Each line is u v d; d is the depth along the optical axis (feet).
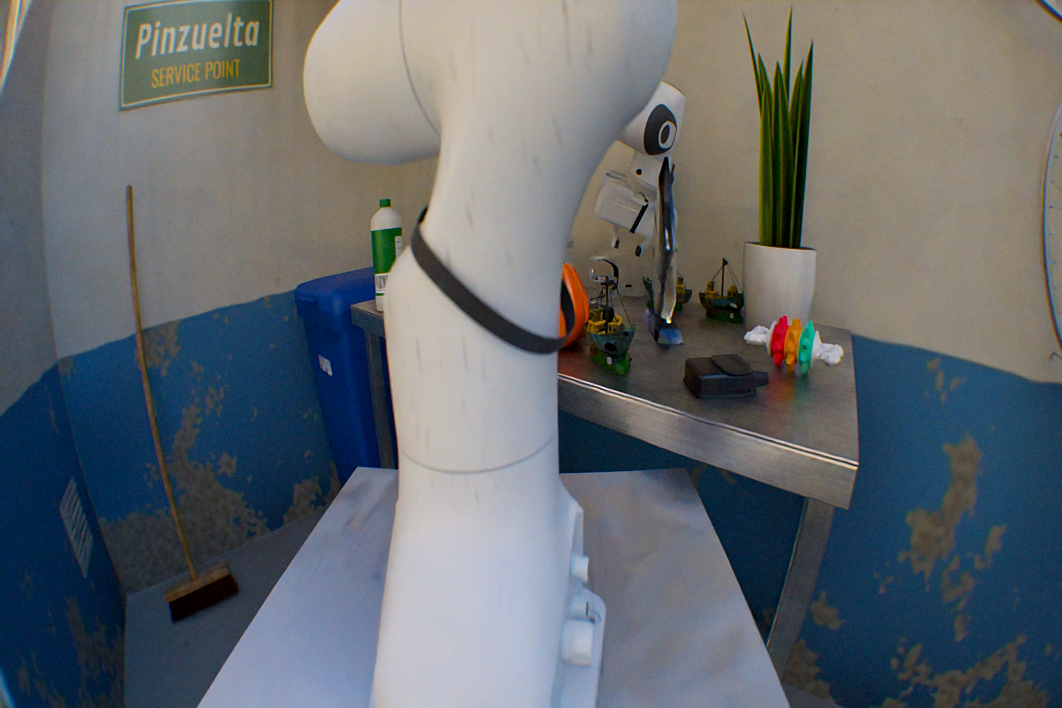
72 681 1.234
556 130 0.555
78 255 2.635
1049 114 0.883
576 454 4.381
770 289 2.039
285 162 4.754
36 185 1.908
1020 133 1.119
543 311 0.707
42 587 1.257
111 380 3.139
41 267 2.125
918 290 1.911
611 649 0.877
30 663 0.759
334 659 0.819
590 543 1.226
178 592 3.254
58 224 2.340
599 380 1.769
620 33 0.476
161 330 3.676
